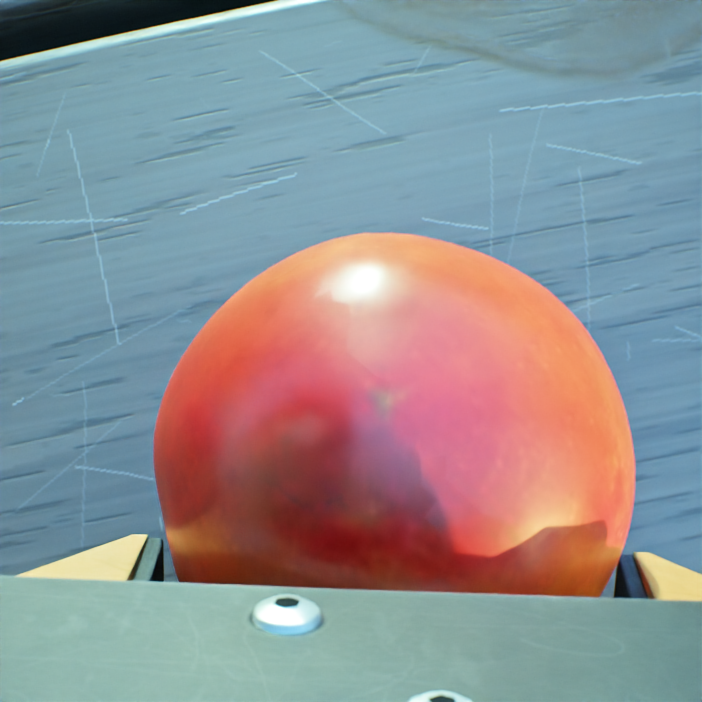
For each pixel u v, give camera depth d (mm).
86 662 127
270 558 161
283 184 223
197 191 225
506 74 225
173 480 171
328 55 229
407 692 123
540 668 127
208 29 233
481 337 162
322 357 161
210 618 135
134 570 182
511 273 173
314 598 139
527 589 162
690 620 135
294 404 159
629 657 129
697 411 207
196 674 125
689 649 130
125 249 223
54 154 229
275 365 163
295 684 124
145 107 230
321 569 159
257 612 134
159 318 219
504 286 169
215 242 222
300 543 159
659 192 217
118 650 129
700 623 135
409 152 223
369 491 156
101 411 216
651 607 138
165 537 209
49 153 229
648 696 122
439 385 158
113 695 122
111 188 226
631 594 179
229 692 122
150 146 228
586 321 212
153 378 216
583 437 164
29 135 230
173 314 219
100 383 217
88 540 210
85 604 137
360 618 135
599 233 216
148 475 212
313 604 135
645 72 223
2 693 121
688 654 129
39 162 229
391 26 230
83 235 224
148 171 226
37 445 215
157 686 123
